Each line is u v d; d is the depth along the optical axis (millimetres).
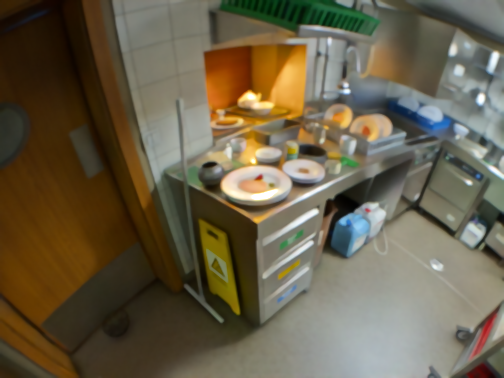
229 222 1113
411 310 1945
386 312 1927
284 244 1256
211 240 1290
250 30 543
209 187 1108
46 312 1357
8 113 1505
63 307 1449
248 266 1286
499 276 2174
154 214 1303
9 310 1077
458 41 568
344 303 1938
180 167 1177
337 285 1994
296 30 472
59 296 1374
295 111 1404
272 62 1116
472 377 1398
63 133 716
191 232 1334
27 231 934
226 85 1268
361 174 1221
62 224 1087
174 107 874
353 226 1875
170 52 597
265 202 1029
